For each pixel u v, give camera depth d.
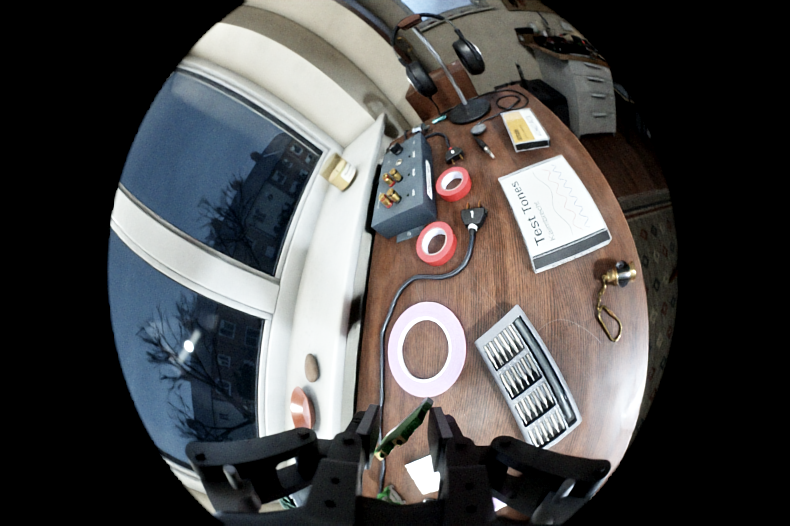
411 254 0.300
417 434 0.187
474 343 0.191
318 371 0.261
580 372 0.094
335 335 0.267
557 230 0.149
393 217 0.292
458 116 0.328
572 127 0.648
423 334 0.239
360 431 0.063
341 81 0.411
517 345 0.154
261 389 0.300
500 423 0.133
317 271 0.381
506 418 0.132
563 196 0.148
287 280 0.409
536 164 0.183
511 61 0.651
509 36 0.415
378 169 0.493
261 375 0.312
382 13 0.482
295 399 0.266
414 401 0.210
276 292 0.379
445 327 0.216
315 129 0.526
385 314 0.295
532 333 0.140
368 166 0.400
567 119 0.580
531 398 0.117
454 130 0.334
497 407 0.144
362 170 0.412
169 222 0.160
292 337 0.377
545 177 0.170
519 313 0.156
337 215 0.409
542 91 0.571
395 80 0.580
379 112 0.570
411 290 0.277
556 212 0.153
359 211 0.350
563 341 0.121
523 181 0.193
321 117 0.504
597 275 0.107
